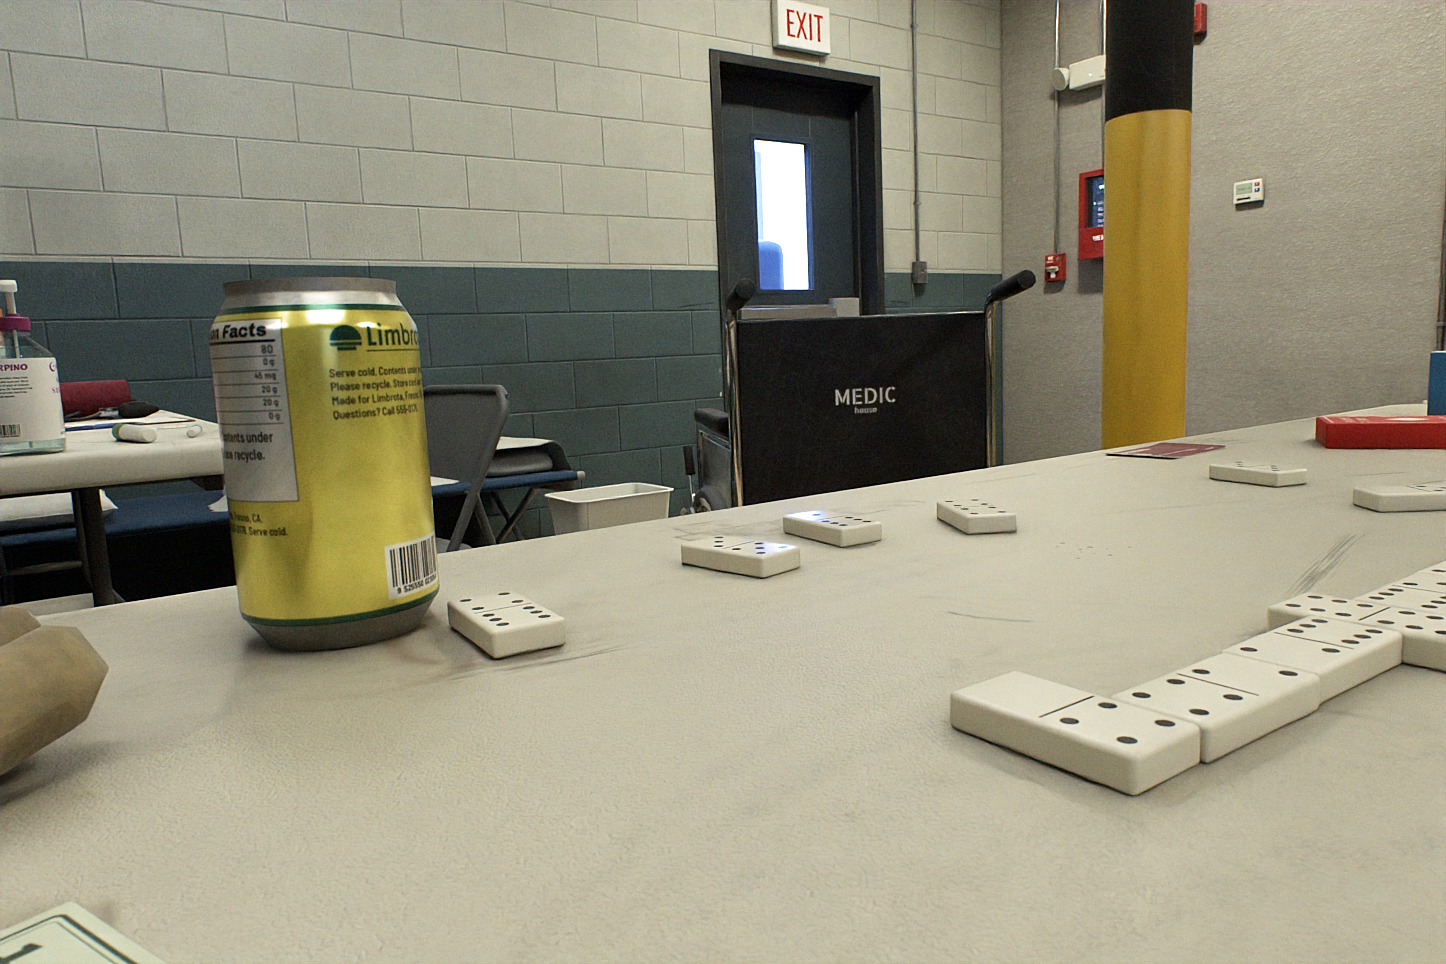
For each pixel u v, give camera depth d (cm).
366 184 360.5
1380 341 410.4
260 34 336.3
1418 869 16.8
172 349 329.3
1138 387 170.4
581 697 27.0
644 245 429.4
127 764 23.7
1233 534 44.6
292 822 20.3
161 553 332.7
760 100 477.0
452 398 225.4
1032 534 46.5
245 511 31.5
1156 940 15.1
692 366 449.2
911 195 519.1
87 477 122.5
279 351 30.4
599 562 44.4
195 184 329.0
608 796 20.9
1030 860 17.6
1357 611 28.6
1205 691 22.8
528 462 347.7
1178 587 35.8
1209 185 461.8
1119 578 37.5
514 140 391.4
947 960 14.9
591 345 418.8
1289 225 434.7
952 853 17.9
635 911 16.5
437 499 386.0
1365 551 40.1
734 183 472.4
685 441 450.6
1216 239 461.9
